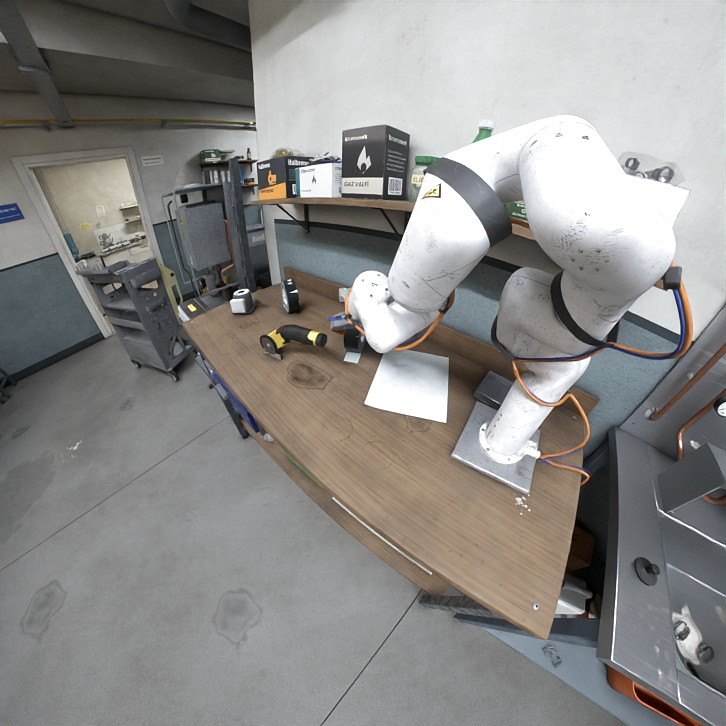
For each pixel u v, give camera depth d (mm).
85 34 567
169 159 2042
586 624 249
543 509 398
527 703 453
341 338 865
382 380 704
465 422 591
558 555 320
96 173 2559
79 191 2482
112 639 502
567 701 432
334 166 605
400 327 428
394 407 625
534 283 270
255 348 801
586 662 438
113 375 1804
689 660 188
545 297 260
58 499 866
